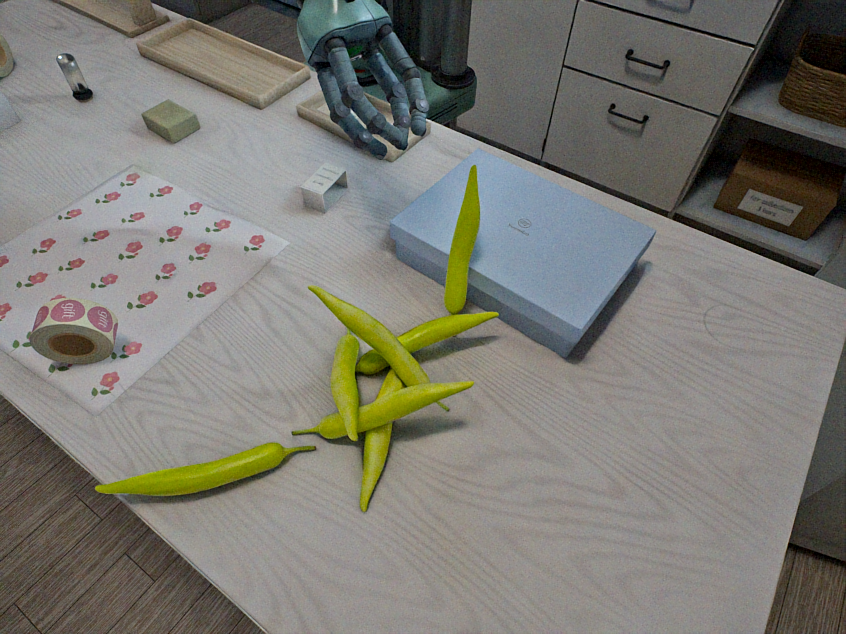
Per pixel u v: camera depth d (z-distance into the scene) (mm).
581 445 548
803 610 1206
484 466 533
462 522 500
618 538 494
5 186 773
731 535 498
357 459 535
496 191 688
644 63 1572
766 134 1908
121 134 853
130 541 1268
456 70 1065
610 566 480
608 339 629
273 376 591
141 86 937
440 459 537
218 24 2806
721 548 491
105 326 570
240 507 506
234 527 495
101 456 534
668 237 734
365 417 513
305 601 459
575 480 526
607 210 669
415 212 662
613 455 543
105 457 533
